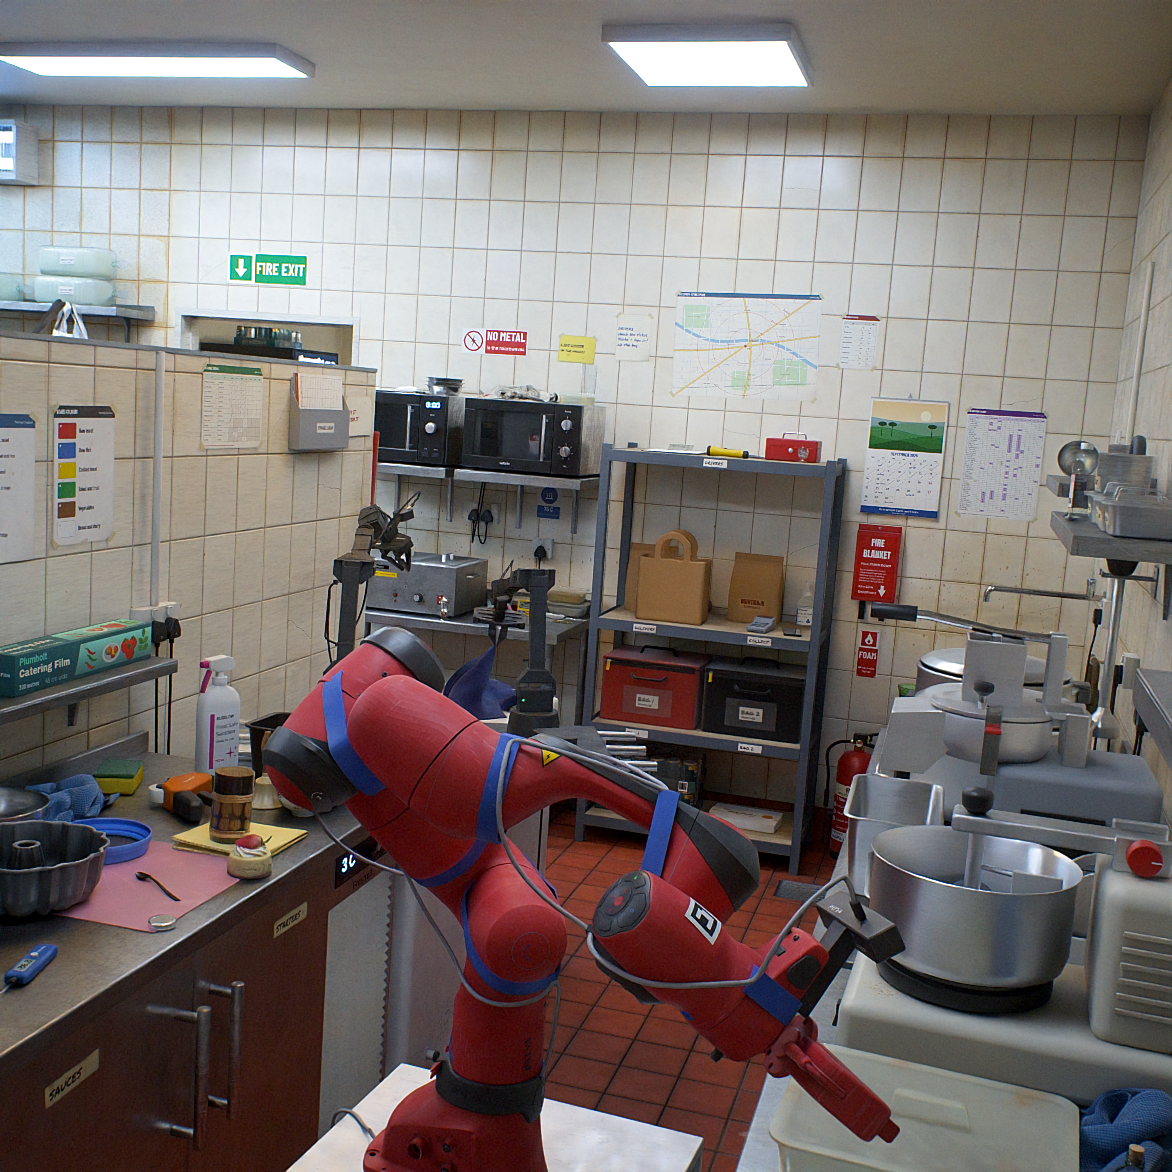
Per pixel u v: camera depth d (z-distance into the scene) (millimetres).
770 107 5328
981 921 1751
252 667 3781
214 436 3468
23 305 6129
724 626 5370
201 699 3041
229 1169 2469
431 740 1314
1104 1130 1619
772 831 5400
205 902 2349
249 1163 2542
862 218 5379
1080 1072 1717
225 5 4419
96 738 3124
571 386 5783
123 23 4744
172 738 3430
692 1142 1767
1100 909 1766
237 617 3675
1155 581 3514
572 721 5953
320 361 8426
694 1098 3530
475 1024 1590
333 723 1385
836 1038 1827
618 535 5800
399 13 4365
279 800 2836
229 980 2394
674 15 4174
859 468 5491
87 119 6270
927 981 1811
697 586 5323
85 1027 1995
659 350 5661
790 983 1208
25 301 6459
